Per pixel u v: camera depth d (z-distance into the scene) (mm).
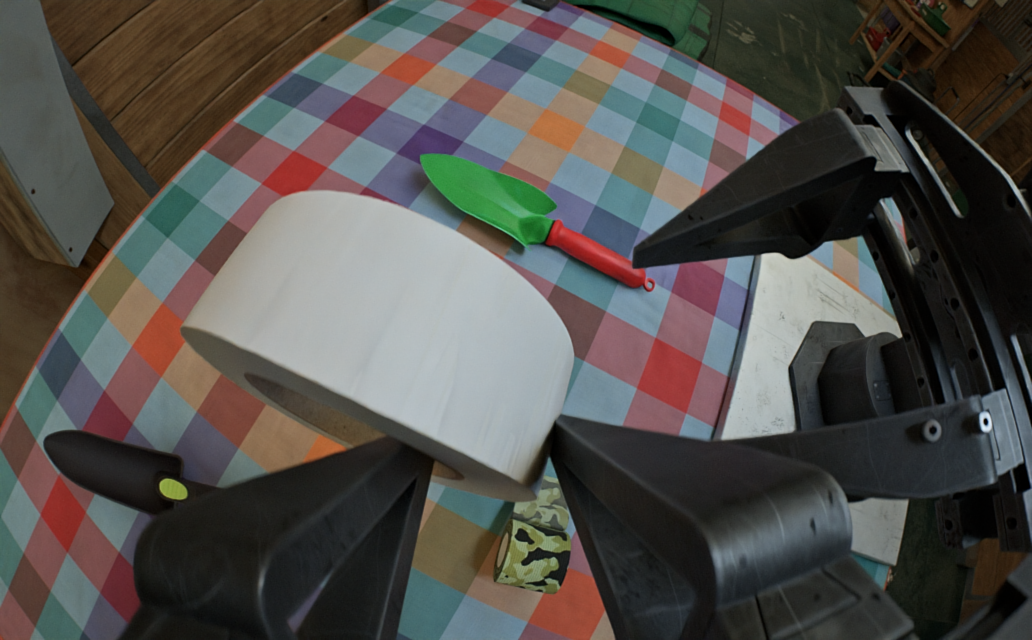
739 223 104
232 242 415
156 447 308
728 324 448
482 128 529
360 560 68
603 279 452
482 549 321
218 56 663
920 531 1113
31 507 237
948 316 89
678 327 438
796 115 2180
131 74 493
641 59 661
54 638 180
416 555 311
